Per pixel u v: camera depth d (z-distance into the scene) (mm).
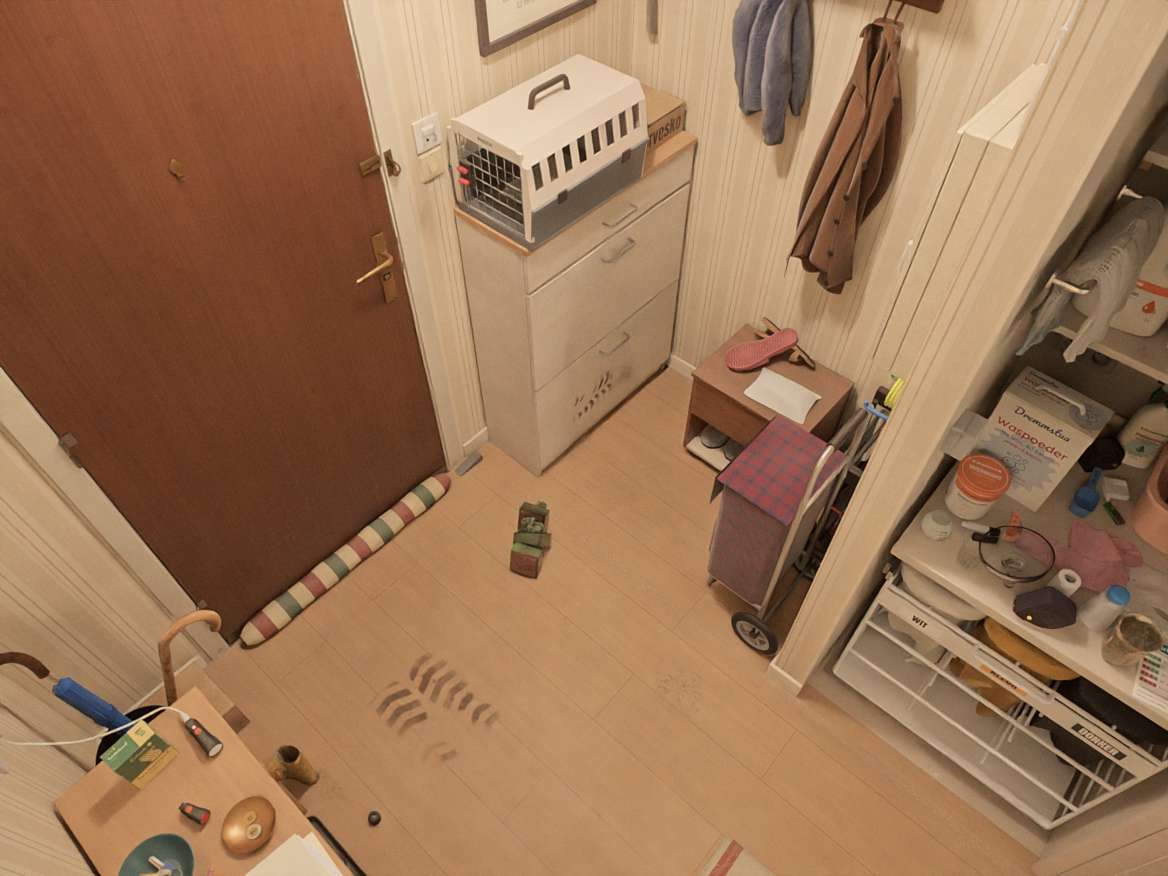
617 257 2450
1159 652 1614
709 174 2587
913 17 1884
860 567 1865
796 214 2447
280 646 2545
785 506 2085
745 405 2589
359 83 1825
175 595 2229
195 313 1817
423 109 2005
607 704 2431
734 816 2233
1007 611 1671
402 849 2177
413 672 2493
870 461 1634
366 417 2470
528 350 2452
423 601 2647
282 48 1643
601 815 2233
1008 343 1505
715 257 2790
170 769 1521
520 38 2097
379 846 2181
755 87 2154
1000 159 1184
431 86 1986
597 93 2097
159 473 1978
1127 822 1774
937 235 1324
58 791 1616
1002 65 1815
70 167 1458
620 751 2343
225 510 2220
